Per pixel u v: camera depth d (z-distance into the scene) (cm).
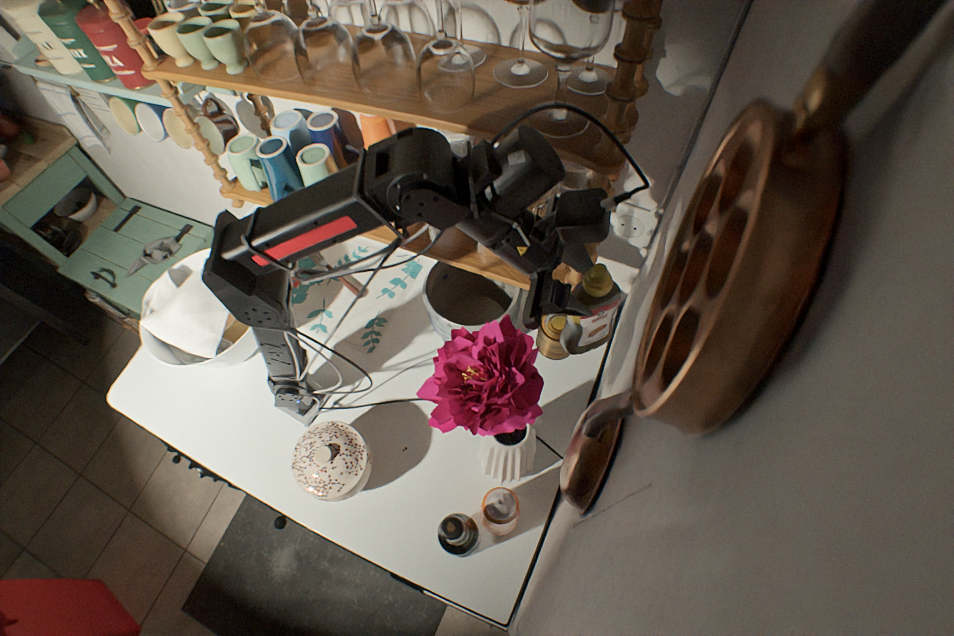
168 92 63.5
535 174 37.5
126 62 69.4
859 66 10.2
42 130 134.7
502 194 39.6
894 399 7.7
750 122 17.1
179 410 84.8
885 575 6.6
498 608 66.3
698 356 14.1
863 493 7.7
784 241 12.4
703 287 16.9
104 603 128.0
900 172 9.8
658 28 44.0
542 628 38.4
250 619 131.5
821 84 11.1
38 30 71.5
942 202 8.1
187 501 150.9
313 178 71.2
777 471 11.2
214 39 51.5
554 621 34.4
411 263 99.0
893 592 6.4
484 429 49.5
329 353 89.5
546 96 49.6
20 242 154.7
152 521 147.5
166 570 139.3
